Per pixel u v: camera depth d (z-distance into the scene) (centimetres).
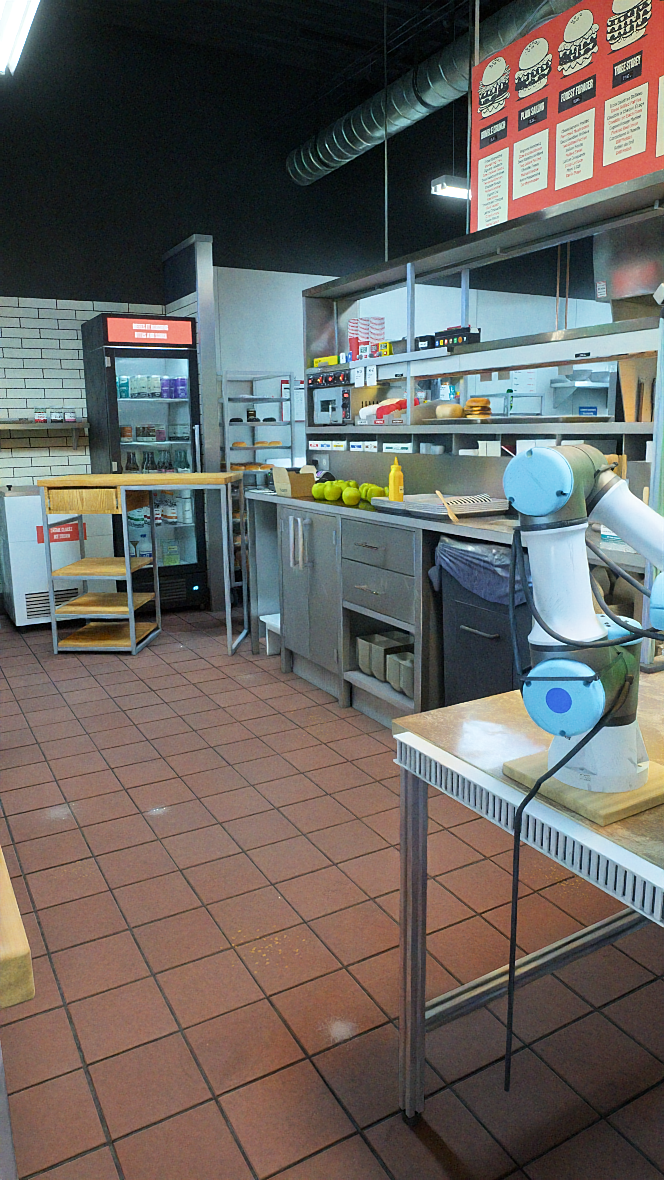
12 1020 168.0
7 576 500.8
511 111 276.1
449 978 179.5
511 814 101.0
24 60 495.4
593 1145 136.3
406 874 132.9
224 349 591.2
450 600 282.6
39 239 517.2
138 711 354.6
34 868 227.5
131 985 178.6
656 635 84.0
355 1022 166.5
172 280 545.3
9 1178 53.2
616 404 487.3
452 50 413.8
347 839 241.5
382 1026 165.8
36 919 204.0
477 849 234.6
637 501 92.7
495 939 192.9
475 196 297.3
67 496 427.9
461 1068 153.8
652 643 152.1
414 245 655.9
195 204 562.9
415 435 348.7
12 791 276.9
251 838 243.0
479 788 106.1
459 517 286.4
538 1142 137.2
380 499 314.0
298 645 388.2
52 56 502.7
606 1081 149.8
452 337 322.8
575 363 289.5
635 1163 132.6
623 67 234.0
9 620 529.4
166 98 541.7
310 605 372.0
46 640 477.1
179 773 289.9
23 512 478.6
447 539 278.8
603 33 238.7
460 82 421.7
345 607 346.2
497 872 222.2
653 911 83.1
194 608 557.1
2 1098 52.0
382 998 173.5
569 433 267.8
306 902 209.7
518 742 118.8
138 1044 161.2
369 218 631.7
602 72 240.8
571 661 87.4
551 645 88.2
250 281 592.3
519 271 713.4
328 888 215.9
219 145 564.2
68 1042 161.9
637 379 480.0
